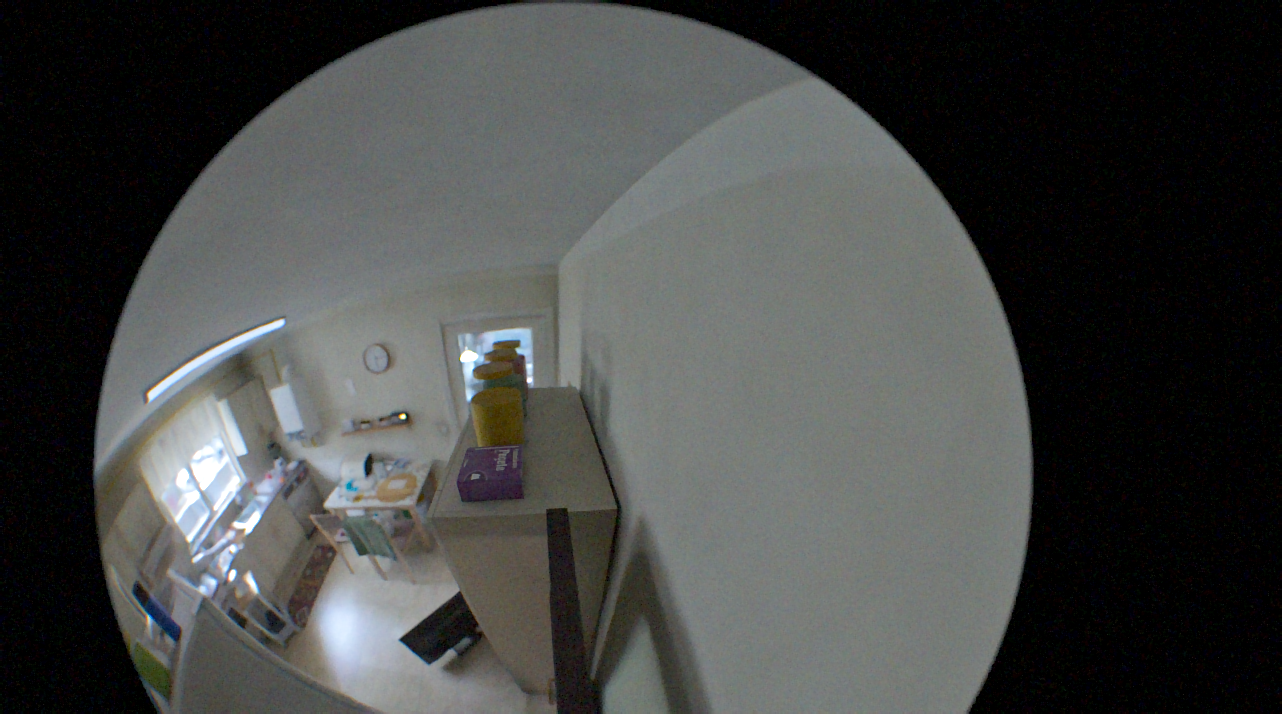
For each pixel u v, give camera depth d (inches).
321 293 37.48
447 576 104.25
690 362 11.41
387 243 21.36
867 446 3.65
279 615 63.15
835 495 4.66
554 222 24.61
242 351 69.97
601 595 33.97
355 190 7.47
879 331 2.73
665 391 14.52
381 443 111.68
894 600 2.55
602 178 11.96
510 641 41.52
